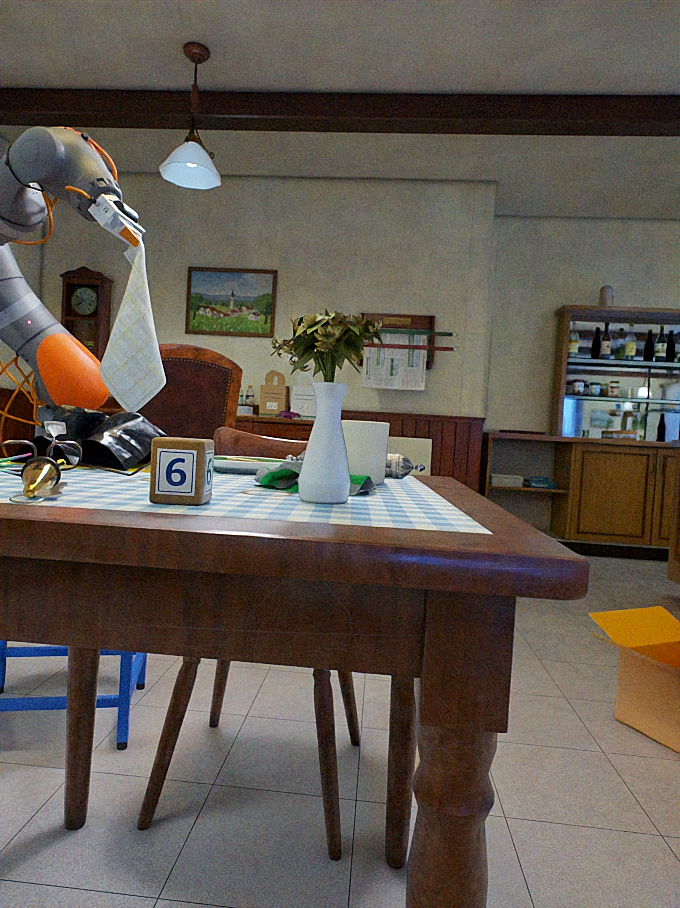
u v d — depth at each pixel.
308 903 1.033
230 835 1.190
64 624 0.482
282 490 0.724
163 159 4.191
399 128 3.311
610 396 4.686
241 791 1.334
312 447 0.624
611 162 3.856
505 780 1.440
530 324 4.863
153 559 0.421
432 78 3.067
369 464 0.870
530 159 3.874
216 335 4.426
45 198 1.197
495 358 4.893
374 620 0.461
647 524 4.391
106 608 0.479
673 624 1.977
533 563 0.399
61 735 1.526
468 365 4.275
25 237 4.311
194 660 1.240
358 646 0.462
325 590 0.464
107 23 2.799
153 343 1.148
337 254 4.335
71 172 1.150
